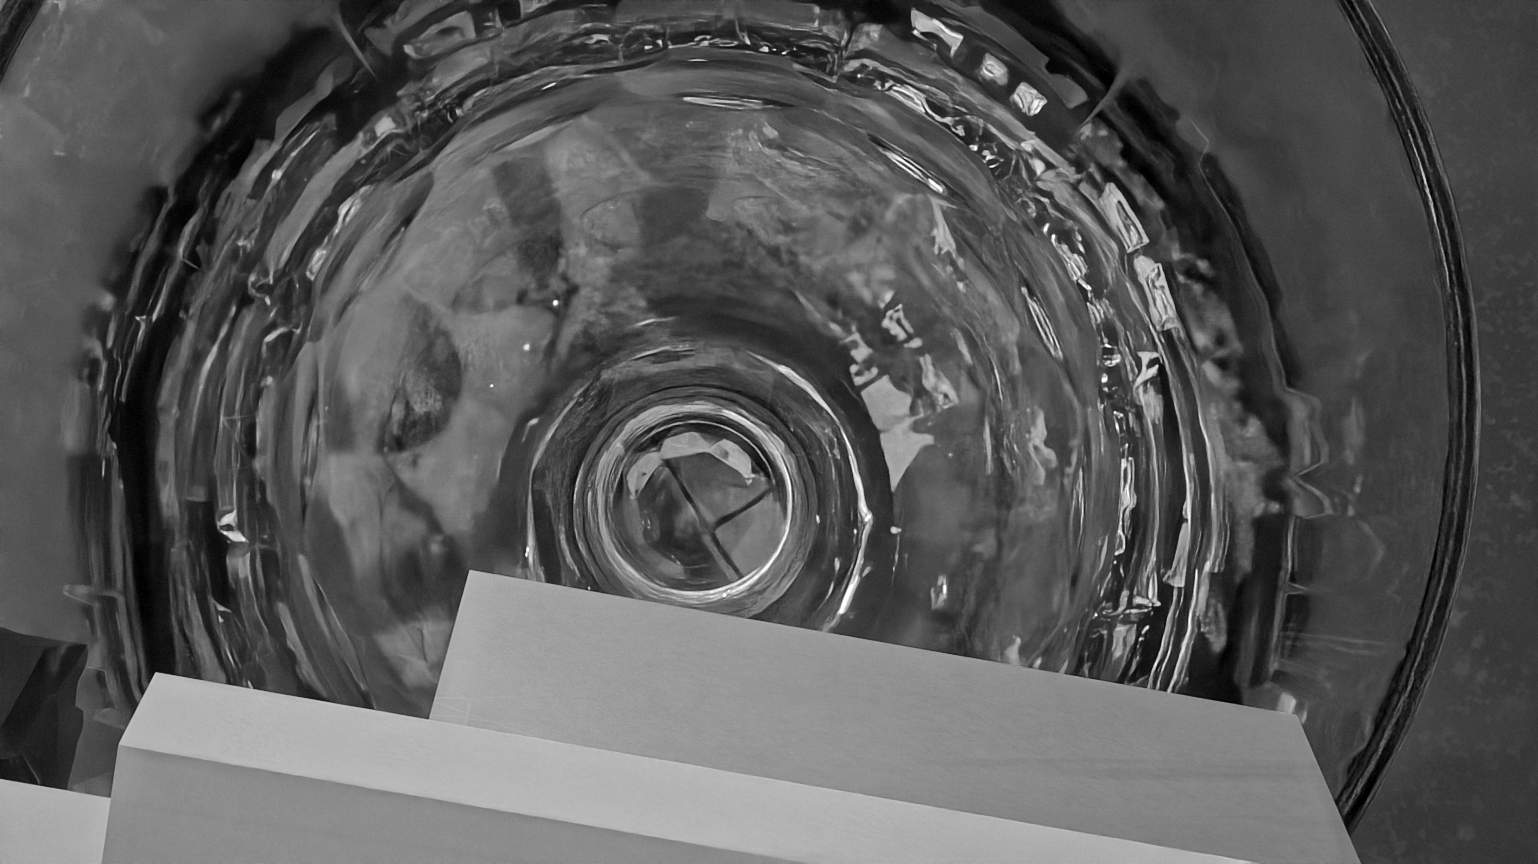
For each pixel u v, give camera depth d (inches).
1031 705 4.43
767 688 4.31
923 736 4.24
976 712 4.36
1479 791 13.72
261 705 3.93
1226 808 4.19
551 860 3.78
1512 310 13.89
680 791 3.92
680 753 4.03
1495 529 13.81
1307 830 4.17
